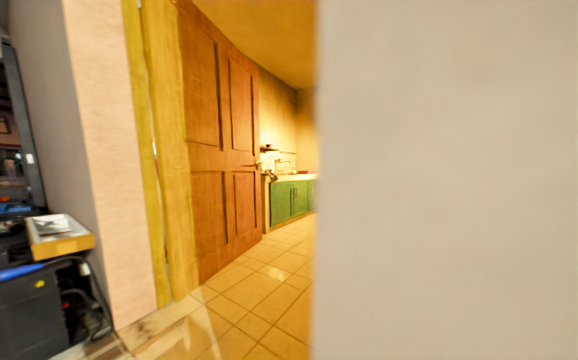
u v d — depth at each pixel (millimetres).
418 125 134
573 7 93
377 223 158
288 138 3301
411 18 129
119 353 731
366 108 151
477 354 132
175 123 942
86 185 792
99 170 743
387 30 137
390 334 163
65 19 643
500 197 116
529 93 104
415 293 148
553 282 108
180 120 983
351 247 173
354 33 149
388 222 153
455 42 118
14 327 622
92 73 705
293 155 3485
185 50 981
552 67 99
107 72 739
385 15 137
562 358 110
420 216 140
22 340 637
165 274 984
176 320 892
